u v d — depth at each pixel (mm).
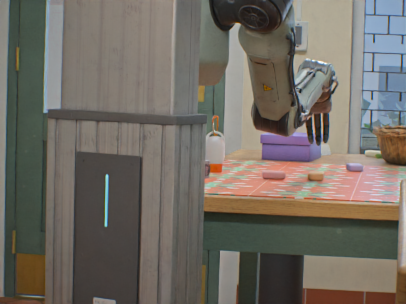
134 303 2028
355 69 4959
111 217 2041
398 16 4945
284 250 2469
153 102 2009
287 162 3345
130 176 2019
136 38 2019
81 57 2075
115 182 2034
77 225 2076
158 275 2007
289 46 2195
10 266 5213
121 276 2038
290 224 2464
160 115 1986
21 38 5133
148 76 2011
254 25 2130
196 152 2043
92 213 2060
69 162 2080
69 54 2087
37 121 5146
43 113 5141
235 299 5056
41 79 5131
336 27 4914
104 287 2056
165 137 1990
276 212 2433
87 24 2066
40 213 5173
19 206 5187
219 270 5059
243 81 4993
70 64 2087
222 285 5061
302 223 2459
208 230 2493
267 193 2518
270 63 2215
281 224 2467
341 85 4927
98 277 2061
